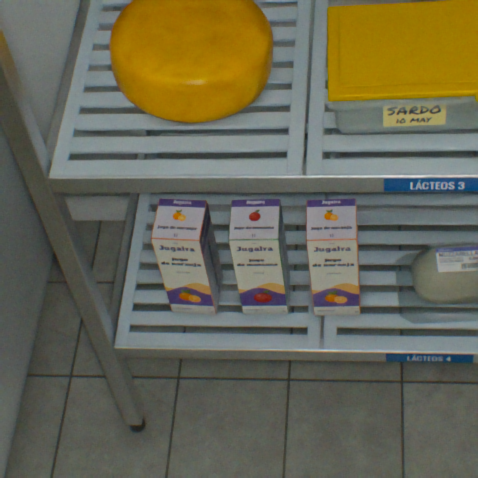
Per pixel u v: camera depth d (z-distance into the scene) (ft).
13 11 6.091
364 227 7.119
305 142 6.330
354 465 6.118
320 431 6.264
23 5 6.051
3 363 6.260
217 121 4.648
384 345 5.461
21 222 6.584
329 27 4.562
